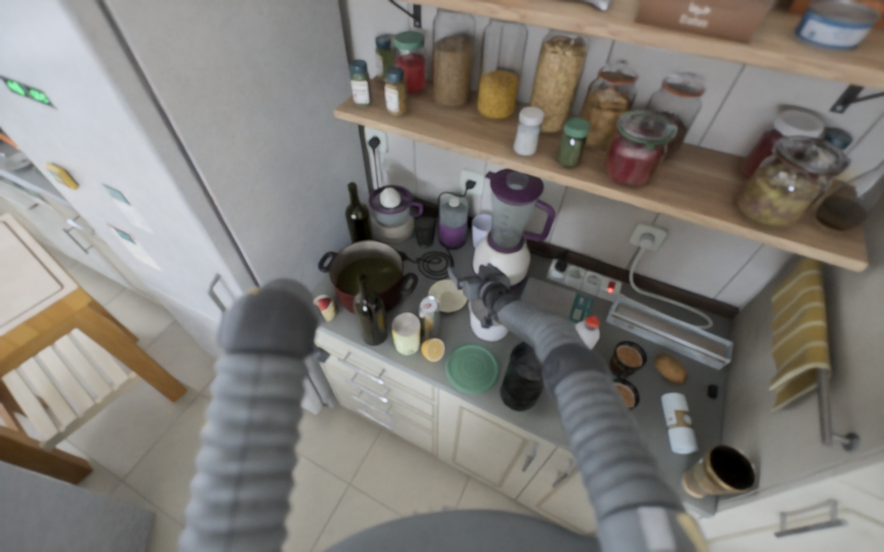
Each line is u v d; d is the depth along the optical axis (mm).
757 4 576
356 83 1026
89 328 1518
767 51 596
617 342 1205
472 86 1120
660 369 1112
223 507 331
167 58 743
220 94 864
